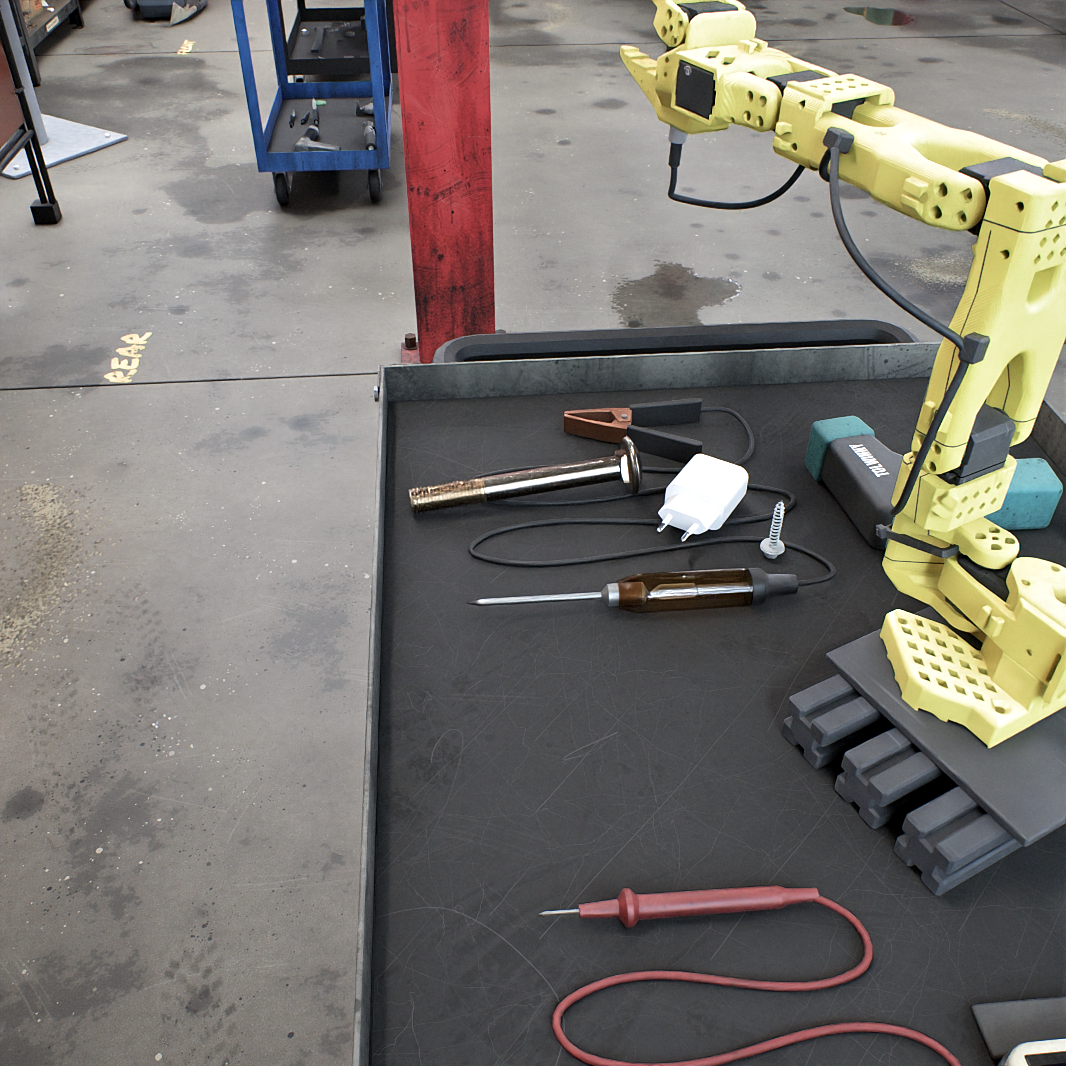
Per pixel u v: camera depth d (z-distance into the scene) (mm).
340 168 3301
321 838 1523
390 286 2943
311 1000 1334
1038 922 479
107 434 2350
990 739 508
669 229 3265
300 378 2546
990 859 495
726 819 522
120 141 3879
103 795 1581
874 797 506
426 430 797
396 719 572
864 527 686
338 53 4358
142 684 1758
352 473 2237
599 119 4108
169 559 2012
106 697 1735
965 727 522
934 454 497
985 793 491
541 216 3342
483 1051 432
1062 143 3909
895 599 650
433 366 814
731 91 545
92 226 3265
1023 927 477
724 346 904
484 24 1984
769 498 731
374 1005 447
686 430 798
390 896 488
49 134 3902
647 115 4149
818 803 530
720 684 593
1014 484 681
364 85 3864
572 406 824
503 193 3495
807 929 476
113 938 1400
